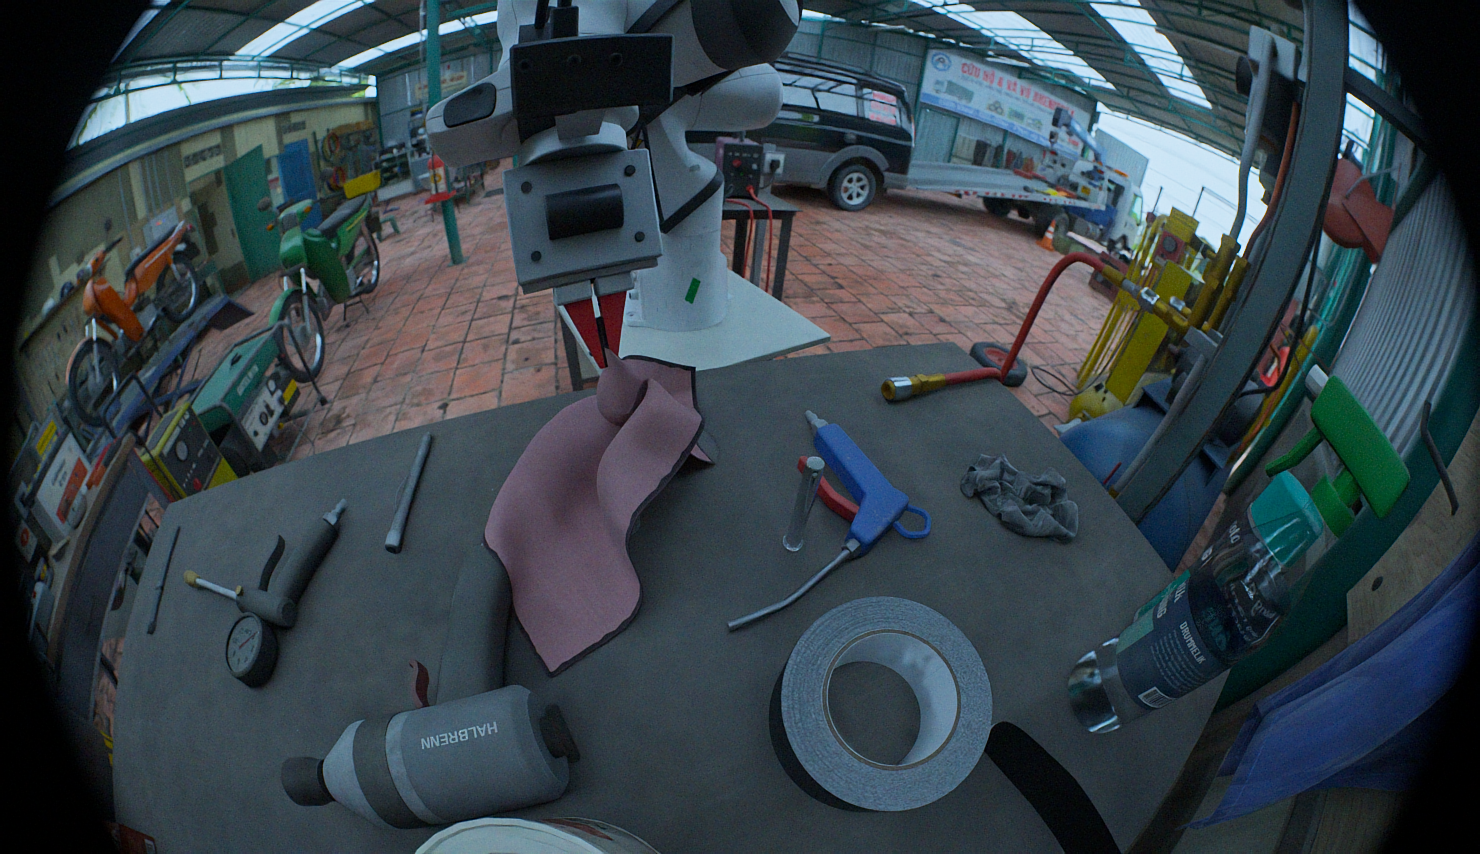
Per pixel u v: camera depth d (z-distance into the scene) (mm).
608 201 206
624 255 231
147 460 391
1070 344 2871
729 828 180
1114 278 402
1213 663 125
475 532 297
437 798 123
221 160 1677
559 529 300
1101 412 1729
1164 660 157
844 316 2526
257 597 177
